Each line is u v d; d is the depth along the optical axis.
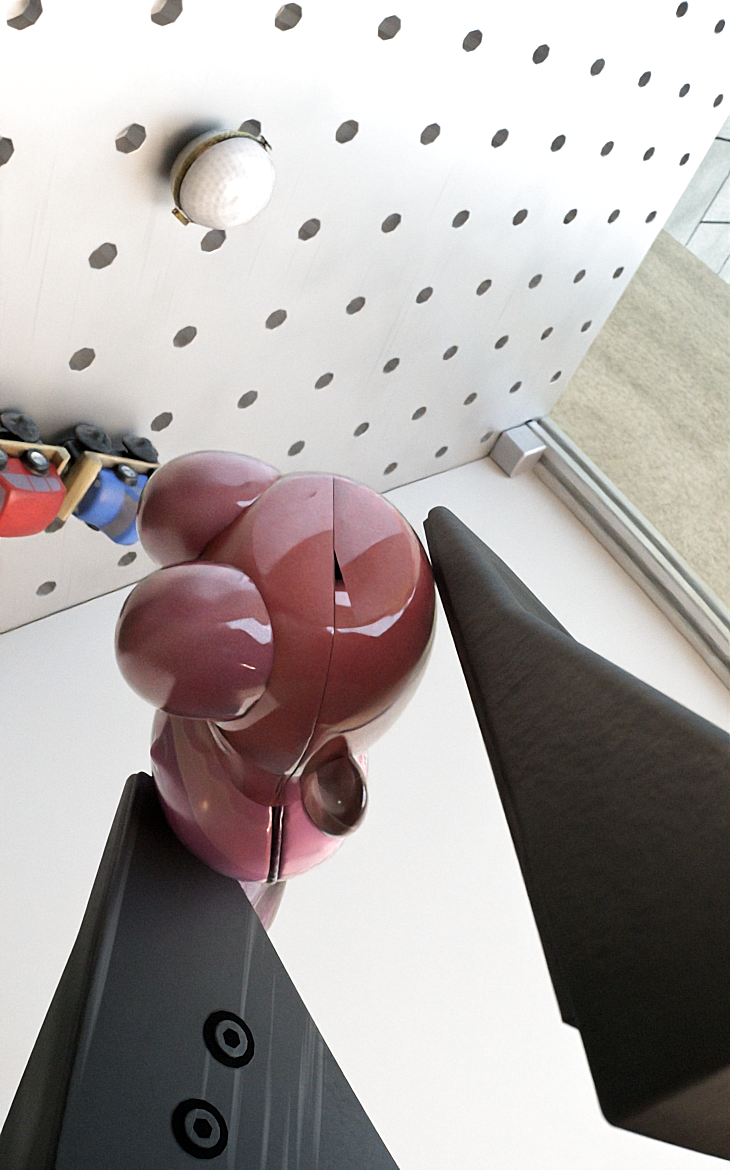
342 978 0.419
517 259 0.515
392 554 0.093
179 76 0.278
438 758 0.522
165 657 0.083
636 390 1.022
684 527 0.879
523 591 0.102
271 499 0.094
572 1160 0.384
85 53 0.247
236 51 0.283
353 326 0.469
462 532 0.100
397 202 0.408
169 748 0.114
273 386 0.466
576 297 0.600
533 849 0.061
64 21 0.232
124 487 0.386
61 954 0.380
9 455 0.340
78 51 0.245
